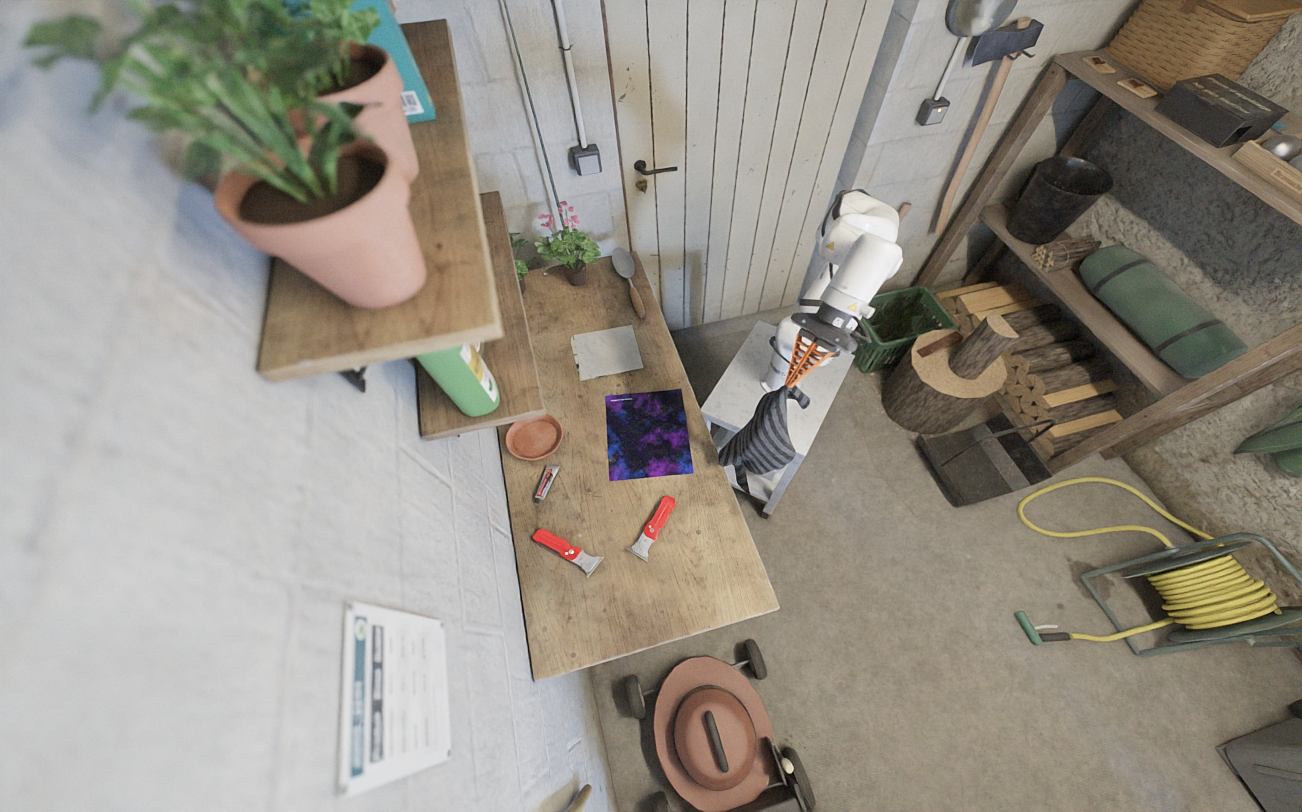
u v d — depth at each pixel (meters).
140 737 0.287
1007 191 2.237
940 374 2.036
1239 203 1.607
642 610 1.118
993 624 1.860
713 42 1.433
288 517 0.458
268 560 0.420
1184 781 1.609
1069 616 1.873
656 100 1.534
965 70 1.645
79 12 0.385
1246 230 1.609
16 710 0.238
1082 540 2.024
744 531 1.211
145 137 0.416
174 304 0.396
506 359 0.896
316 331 0.488
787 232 2.197
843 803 1.585
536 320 1.575
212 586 0.360
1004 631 1.847
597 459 1.316
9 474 0.261
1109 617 1.859
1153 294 1.690
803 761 1.643
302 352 0.475
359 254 0.430
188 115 0.338
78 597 0.276
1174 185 1.757
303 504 0.484
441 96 0.723
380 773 0.477
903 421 2.274
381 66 0.546
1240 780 1.609
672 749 1.563
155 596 0.317
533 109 1.346
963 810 1.574
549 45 1.262
